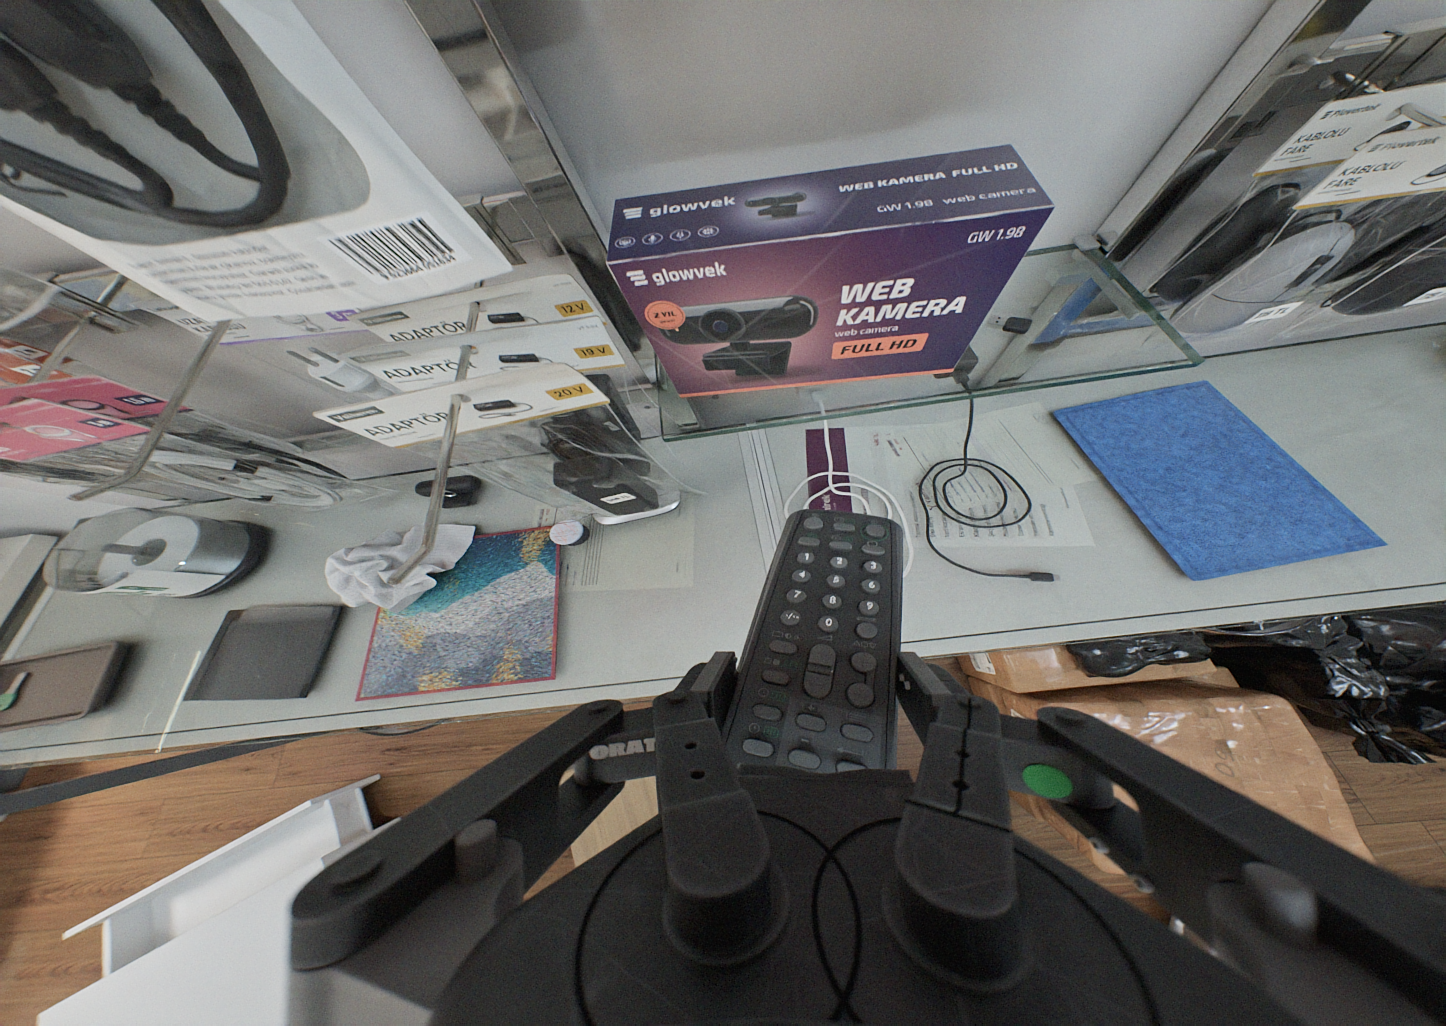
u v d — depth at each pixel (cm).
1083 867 99.5
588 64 20.3
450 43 17.5
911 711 11.7
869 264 19.8
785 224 18.9
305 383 40.5
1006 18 20.4
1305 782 74.5
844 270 20.1
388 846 5.7
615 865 5.3
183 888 113.1
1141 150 27.5
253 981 91.5
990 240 18.8
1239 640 93.4
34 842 128.6
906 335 25.1
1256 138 27.5
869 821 5.9
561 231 26.0
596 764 9.1
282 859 113.6
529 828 7.0
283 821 108.4
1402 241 30.0
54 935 116.9
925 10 19.8
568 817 8.2
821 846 5.5
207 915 109.7
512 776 7.2
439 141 22.6
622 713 9.8
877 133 24.7
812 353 26.4
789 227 18.7
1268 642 89.8
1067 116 25.0
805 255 19.2
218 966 93.3
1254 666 99.9
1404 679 89.6
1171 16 21.0
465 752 126.3
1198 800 6.0
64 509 64.8
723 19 19.3
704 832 5.0
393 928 5.1
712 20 19.3
